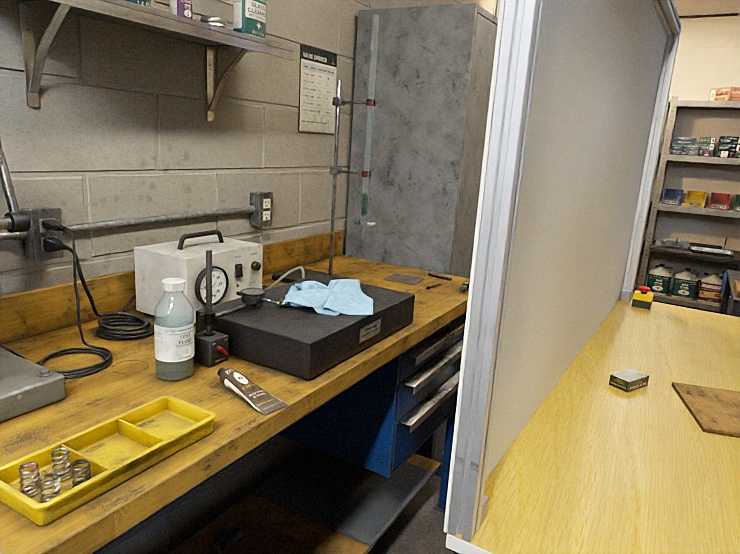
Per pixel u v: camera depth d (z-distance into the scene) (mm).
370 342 1278
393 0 2342
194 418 900
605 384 1504
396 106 2085
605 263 1860
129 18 1111
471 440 852
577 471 1088
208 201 1642
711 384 1553
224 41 1329
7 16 1109
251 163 1771
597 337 1881
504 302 806
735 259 4537
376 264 2128
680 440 1235
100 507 698
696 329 2042
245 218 1789
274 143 1849
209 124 1596
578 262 1450
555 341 1374
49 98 1204
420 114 2044
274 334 1106
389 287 1811
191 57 1503
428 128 2037
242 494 2023
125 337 1222
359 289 1412
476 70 1985
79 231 1294
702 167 4985
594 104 1277
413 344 1427
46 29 1095
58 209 1210
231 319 1167
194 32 1250
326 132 2076
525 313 1078
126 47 1336
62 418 897
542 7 718
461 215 2103
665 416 1344
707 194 5001
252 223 1798
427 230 2109
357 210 2247
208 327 1131
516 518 939
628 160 1891
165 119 1465
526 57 709
